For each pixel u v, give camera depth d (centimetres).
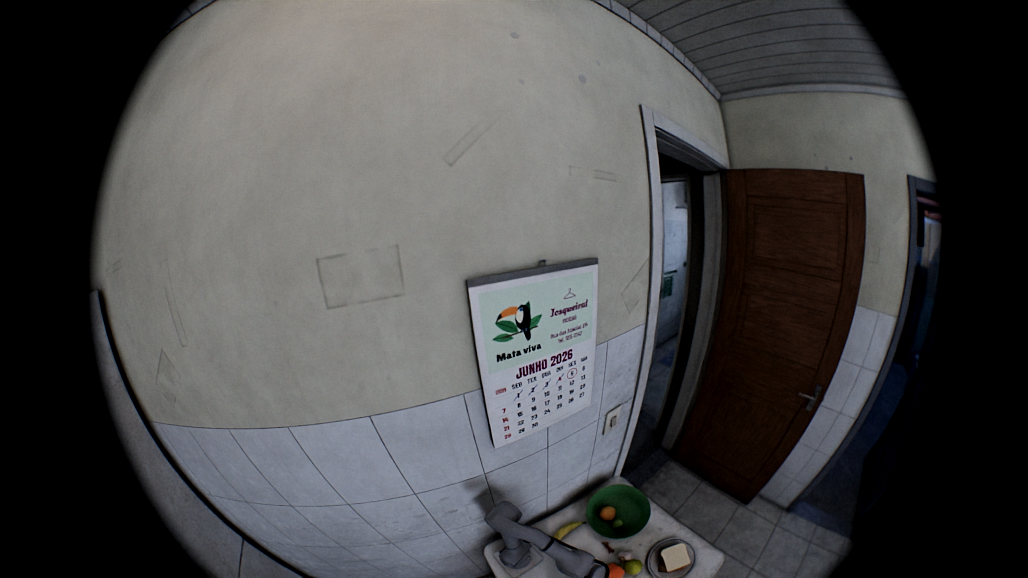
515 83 38.6
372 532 38.9
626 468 143.0
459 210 39.3
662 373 253.8
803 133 48.9
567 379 56.2
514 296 45.4
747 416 88.3
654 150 58.6
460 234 40.1
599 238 54.5
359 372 35.4
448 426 45.2
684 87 67.0
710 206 108.1
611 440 77.9
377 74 27.3
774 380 75.6
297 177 25.7
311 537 28.5
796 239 63.3
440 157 36.0
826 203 44.4
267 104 18.9
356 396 35.5
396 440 40.2
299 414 29.9
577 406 60.5
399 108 30.9
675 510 94.0
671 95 62.5
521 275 45.2
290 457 28.4
